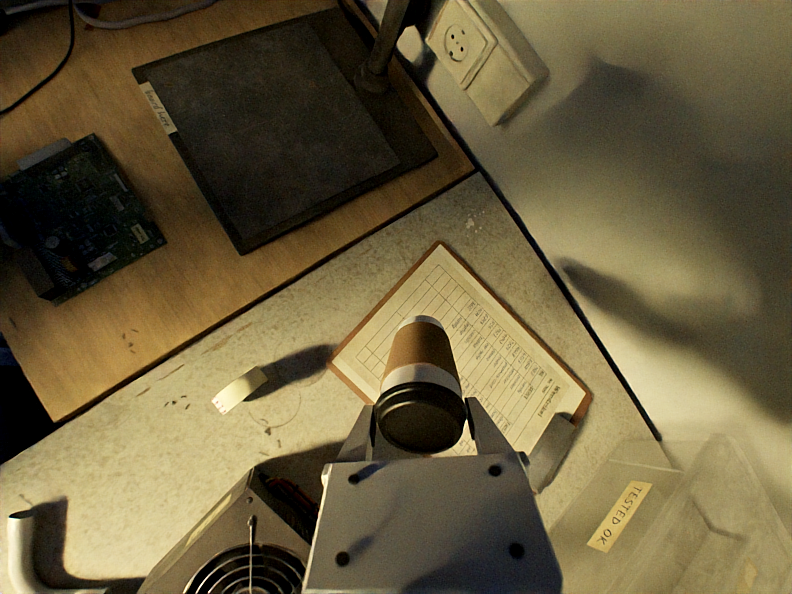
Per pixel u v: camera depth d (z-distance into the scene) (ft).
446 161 1.747
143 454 1.190
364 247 1.549
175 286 1.322
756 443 1.386
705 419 1.544
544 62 1.307
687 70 0.977
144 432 1.204
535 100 1.422
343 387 1.413
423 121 1.759
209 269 1.366
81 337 1.206
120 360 1.226
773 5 0.751
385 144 1.613
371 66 1.538
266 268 1.423
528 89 1.333
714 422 1.512
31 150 1.269
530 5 1.228
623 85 1.139
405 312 1.526
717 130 0.996
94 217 1.281
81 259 1.244
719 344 1.325
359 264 1.528
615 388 1.758
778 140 0.888
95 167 1.314
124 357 1.232
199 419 1.258
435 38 1.459
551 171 1.543
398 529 0.524
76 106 1.343
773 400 1.246
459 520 0.525
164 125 1.373
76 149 1.306
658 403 1.726
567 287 1.827
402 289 1.543
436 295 1.579
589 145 1.346
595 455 1.655
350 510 0.563
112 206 1.305
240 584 0.987
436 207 1.681
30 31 1.344
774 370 1.195
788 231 0.972
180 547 1.045
